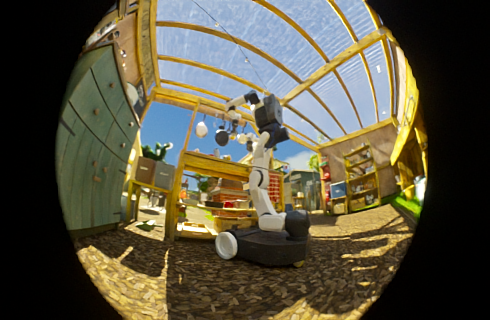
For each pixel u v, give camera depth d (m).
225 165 1.274
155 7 0.371
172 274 0.339
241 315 0.176
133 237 0.502
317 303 0.151
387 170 1.130
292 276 0.403
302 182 6.895
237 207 1.477
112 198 0.431
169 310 0.118
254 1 0.556
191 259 0.569
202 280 0.371
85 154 0.173
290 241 0.598
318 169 11.498
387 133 1.159
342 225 1.127
